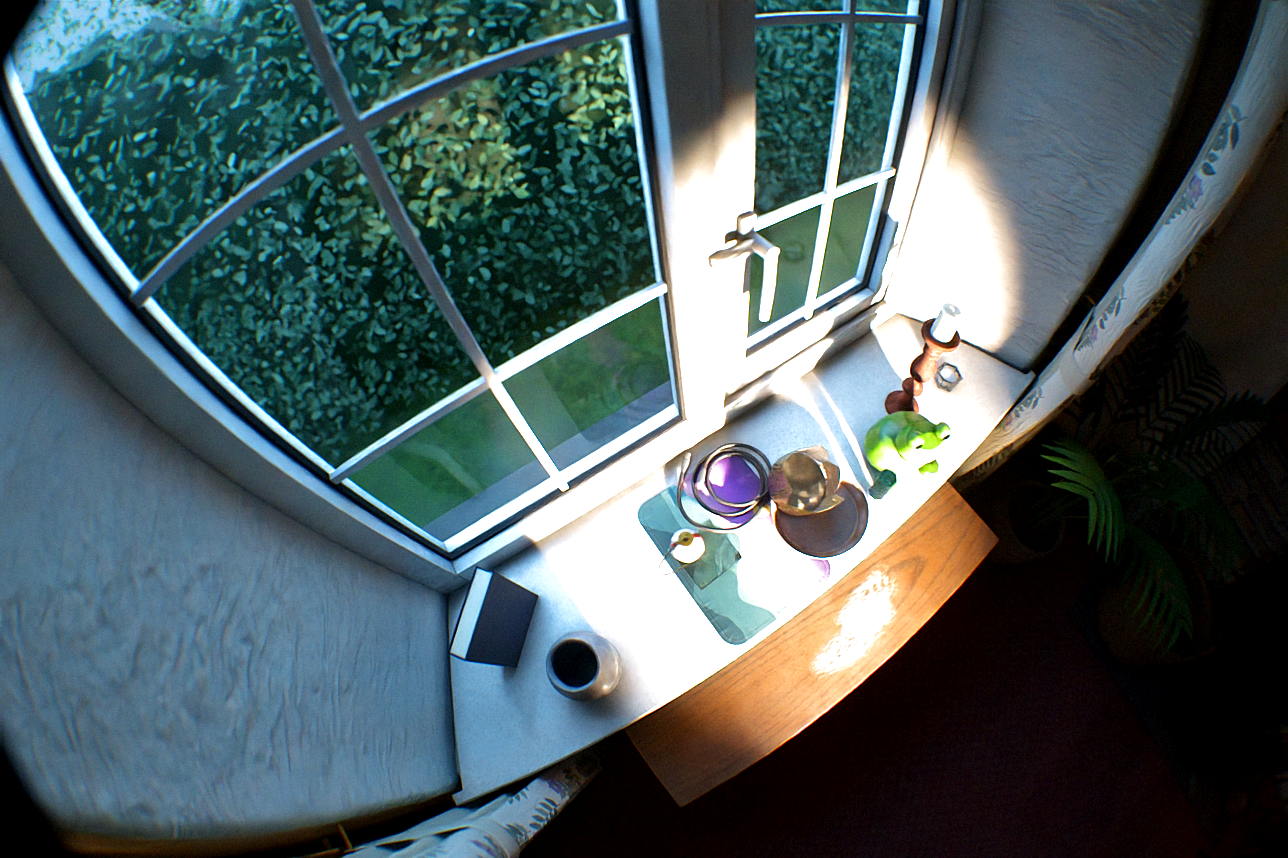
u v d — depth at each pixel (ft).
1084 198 1.777
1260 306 1.932
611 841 3.497
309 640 1.251
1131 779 2.525
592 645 1.934
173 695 0.563
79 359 0.466
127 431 0.641
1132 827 2.028
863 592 2.786
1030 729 3.518
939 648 4.370
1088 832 2.333
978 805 3.143
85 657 0.313
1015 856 2.547
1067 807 2.706
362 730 1.342
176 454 0.829
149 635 0.565
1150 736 2.774
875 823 3.318
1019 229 2.224
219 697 0.731
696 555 2.021
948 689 4.072
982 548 2.816
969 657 4.231
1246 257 1.927
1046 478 5.312
